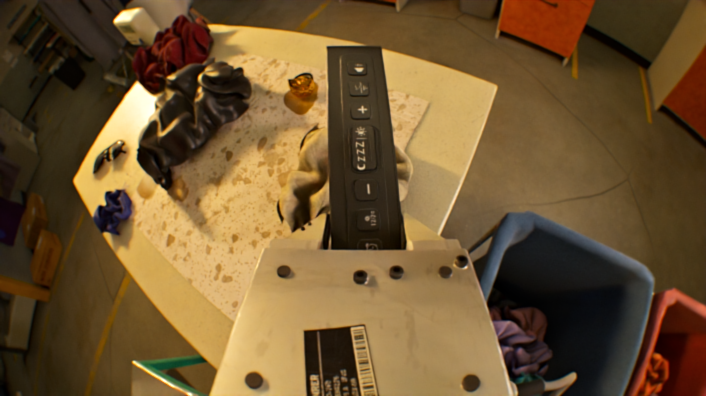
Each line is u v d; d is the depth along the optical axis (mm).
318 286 111
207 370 1125
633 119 1180
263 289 109
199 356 741
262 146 433
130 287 1371
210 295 357
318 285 112
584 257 448
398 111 412
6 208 1203
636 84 1258
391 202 174
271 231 377
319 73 471
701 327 273
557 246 475
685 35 691
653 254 895
